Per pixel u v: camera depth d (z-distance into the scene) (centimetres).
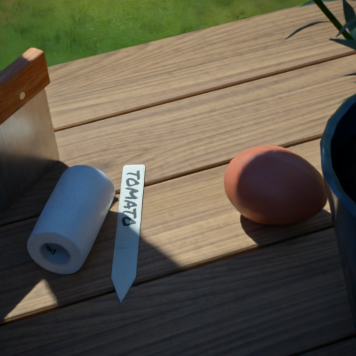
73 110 82.2
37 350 62.3
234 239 68.8
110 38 238.9
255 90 82.5
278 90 82.3
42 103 72.4
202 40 89.2
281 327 62.3
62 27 244.5
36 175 74.9
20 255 69.1
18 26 245.5
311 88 82.2
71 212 65.9
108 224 70.9
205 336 62.1
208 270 66.6
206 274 66.3
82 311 64.6
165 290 65.5
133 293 65.5
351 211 48.6
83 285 66.4
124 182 74.2
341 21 89.9
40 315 64.6
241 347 61.3
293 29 89.5
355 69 83.8
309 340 61.3
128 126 79.9
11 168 71.7
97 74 86.2
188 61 86.7
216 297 64.7
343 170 54.3
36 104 71.8
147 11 247.5
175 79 84.7
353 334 61.7
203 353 61.1
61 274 67.4
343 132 55.5
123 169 75.5
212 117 80.0
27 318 65.1
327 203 71.0
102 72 86.3
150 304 64.6
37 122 72.7
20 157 72.3
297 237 69.1
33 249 66.1
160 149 77.3
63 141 79.0
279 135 77.6
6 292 66.4
